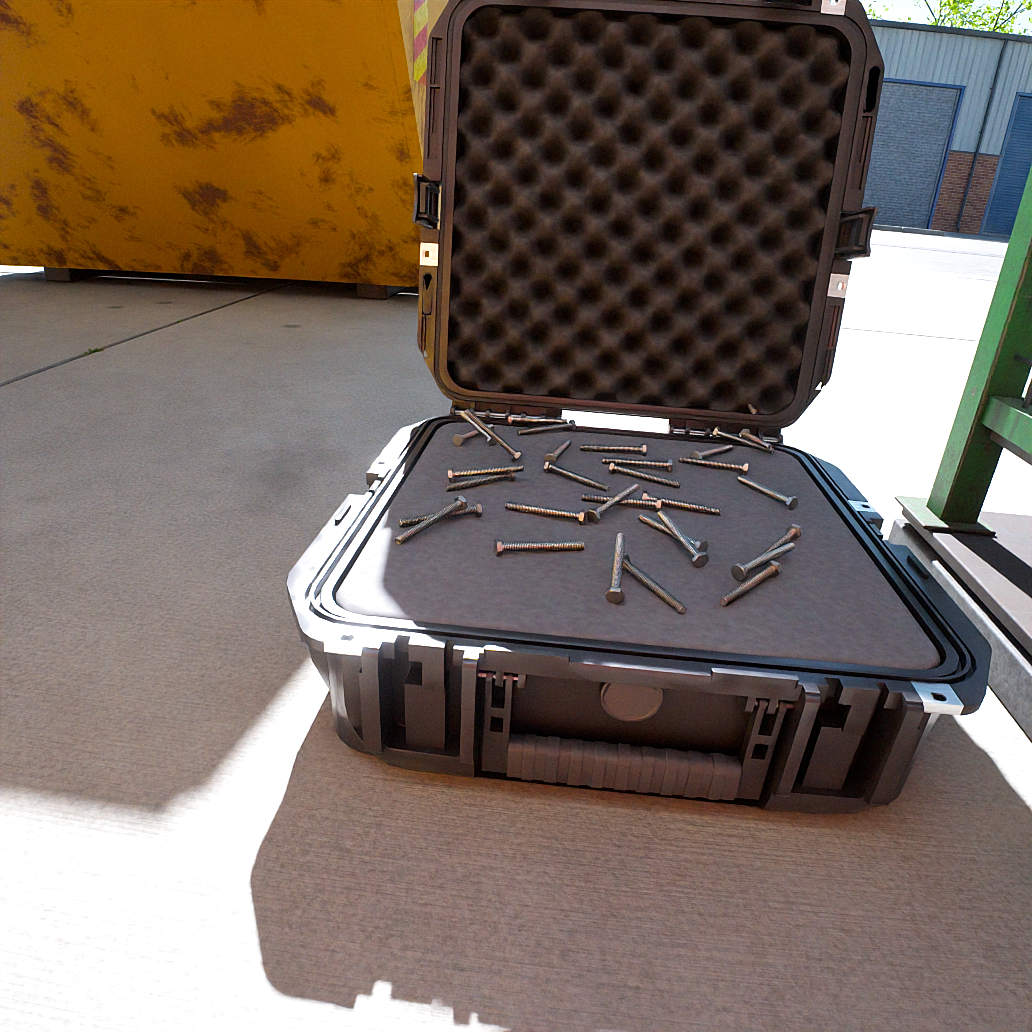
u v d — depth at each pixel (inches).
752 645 16.64
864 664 16.26
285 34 55.55
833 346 29.43
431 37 27.26
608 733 17.45
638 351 30.94
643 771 16.72
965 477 27.51
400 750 17.15
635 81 27.91
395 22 53.88
